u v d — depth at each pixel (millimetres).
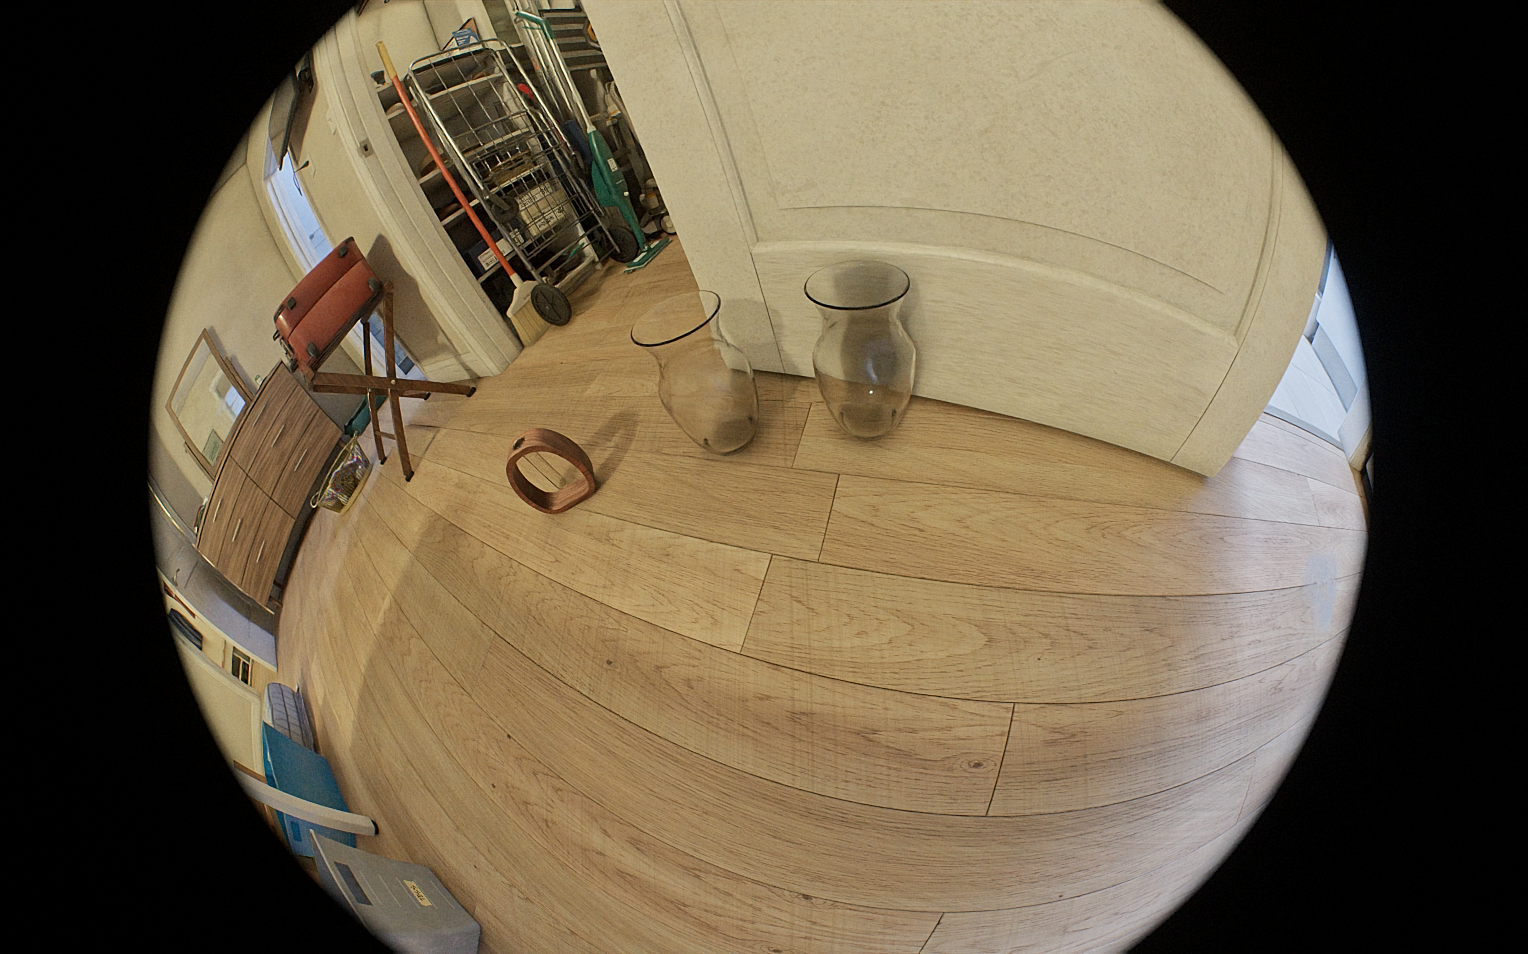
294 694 377
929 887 171
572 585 492
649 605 448
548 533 564
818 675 354
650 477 578
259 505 728
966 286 356
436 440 938
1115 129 123
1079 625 291
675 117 313
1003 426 469
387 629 522
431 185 676
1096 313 281
